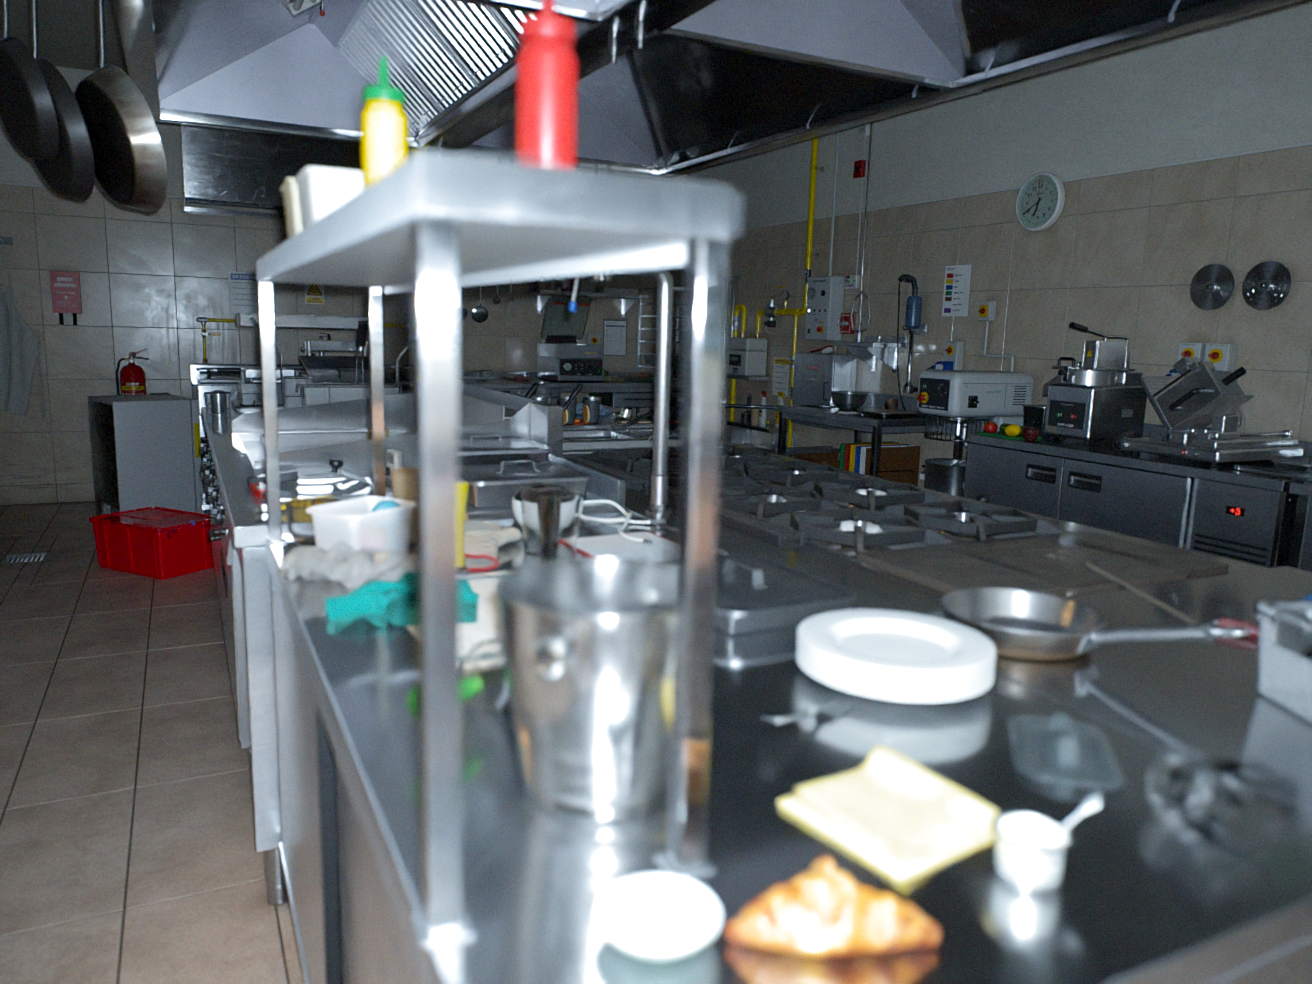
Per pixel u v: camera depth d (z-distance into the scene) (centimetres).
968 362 555.9
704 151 446.1
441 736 68.8
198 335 691.8
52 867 230.3
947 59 298.4
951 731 111.8
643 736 86.2
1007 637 136.3
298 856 173.0
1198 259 427.9
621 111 456.7
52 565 503.9
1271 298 397.1
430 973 70.7
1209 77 420.1
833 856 84.2
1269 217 399.3
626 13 236.9
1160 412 378.8
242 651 259.2
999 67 282.1
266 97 402.3
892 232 609.0
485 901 76.1
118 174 310.1
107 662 366.5
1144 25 239.8
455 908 71.5
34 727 307.9
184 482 552.8
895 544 236.6
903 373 606.3
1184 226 433.0
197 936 206.3
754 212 753.5
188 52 337.7
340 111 416.2
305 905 165.2
